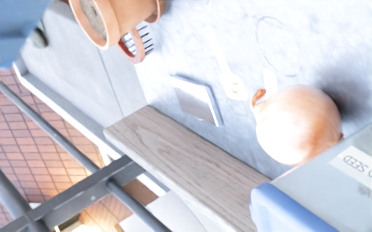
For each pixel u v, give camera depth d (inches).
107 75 59.87
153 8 32.21
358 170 19.18
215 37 29.39
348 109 23.45
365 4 19.95
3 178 53.92
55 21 65.56
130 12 31.10
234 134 32.88
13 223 47.94
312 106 22.50
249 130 31.19
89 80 65.71
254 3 25.26
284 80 26.20
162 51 35.48
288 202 18.56
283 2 23.58
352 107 23.18
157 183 163.70
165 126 38.81
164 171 34.90
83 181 50.02
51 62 75.75
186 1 30.09
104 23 30.28
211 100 32.68
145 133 38.79
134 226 92.58
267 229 20.23
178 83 34.81
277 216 19.22
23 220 47.90
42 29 70.50
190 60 32.96
